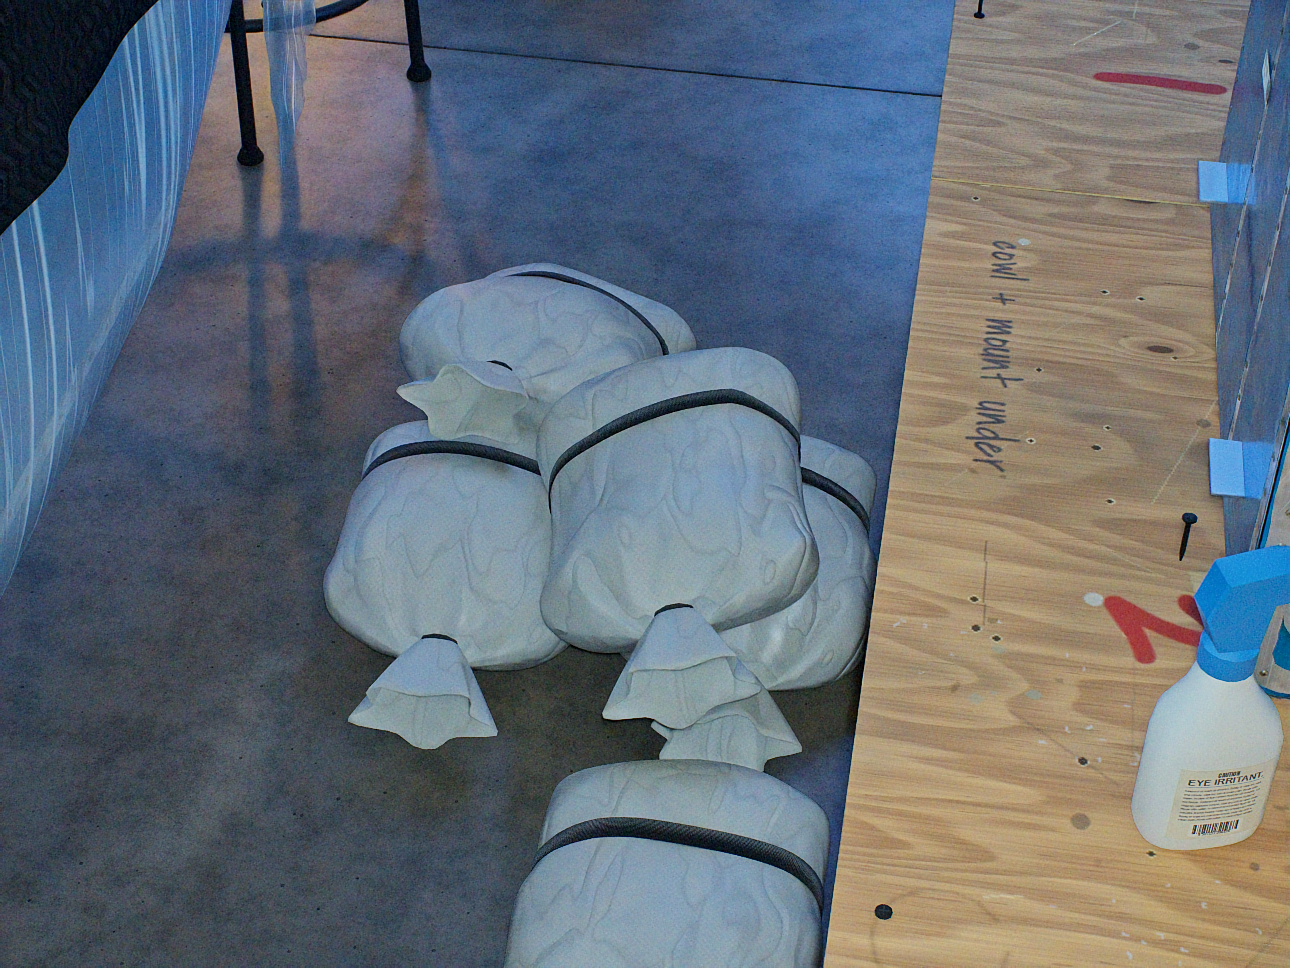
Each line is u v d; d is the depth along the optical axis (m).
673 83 3.503
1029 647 1.527
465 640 2.398
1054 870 1.374
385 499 2.464
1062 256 1.900
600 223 3.190
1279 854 1.387
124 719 2.418
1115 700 1.489
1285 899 1.359
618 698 2.179
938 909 1.349
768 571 2.234
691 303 3.039
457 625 2.397
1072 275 1.878
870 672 1.506
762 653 2.370
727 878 2.072
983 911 1.349
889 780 1.430
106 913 2.212
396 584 2.411
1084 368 1.776
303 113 3.414
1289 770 1.442
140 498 2.704
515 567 2.418
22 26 1.188
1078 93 2.113
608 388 2.433
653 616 2.234
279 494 2.714
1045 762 1.445
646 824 2.118
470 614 2.400
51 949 2.177
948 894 1.358
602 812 2.142
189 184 3.253
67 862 2.262
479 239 3.153
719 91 3.485
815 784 2.360
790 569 2.245
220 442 2.791
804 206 3.233
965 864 1.377
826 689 2.470
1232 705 1.317
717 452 2.323
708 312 3.024
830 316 3.021
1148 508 1.644
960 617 1.550
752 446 2.333
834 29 3.647
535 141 3.361
